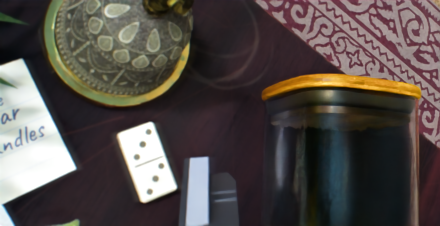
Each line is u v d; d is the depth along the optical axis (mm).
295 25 1191
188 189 152
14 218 349
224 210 151
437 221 551
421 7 1413
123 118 398
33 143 361
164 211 404
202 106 434
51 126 369
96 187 380
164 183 399
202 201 147
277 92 417
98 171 383
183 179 157
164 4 314
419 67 1375
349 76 394
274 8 1169
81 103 384
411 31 1380
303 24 1203
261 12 478
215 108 440
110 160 389
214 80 443
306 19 1210
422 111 1356
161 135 412
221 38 452
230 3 462
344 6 1274
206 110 435
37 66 372
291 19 1188
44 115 367
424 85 1374
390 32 1340
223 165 436
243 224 437
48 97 373
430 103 1376
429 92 1380
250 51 465
